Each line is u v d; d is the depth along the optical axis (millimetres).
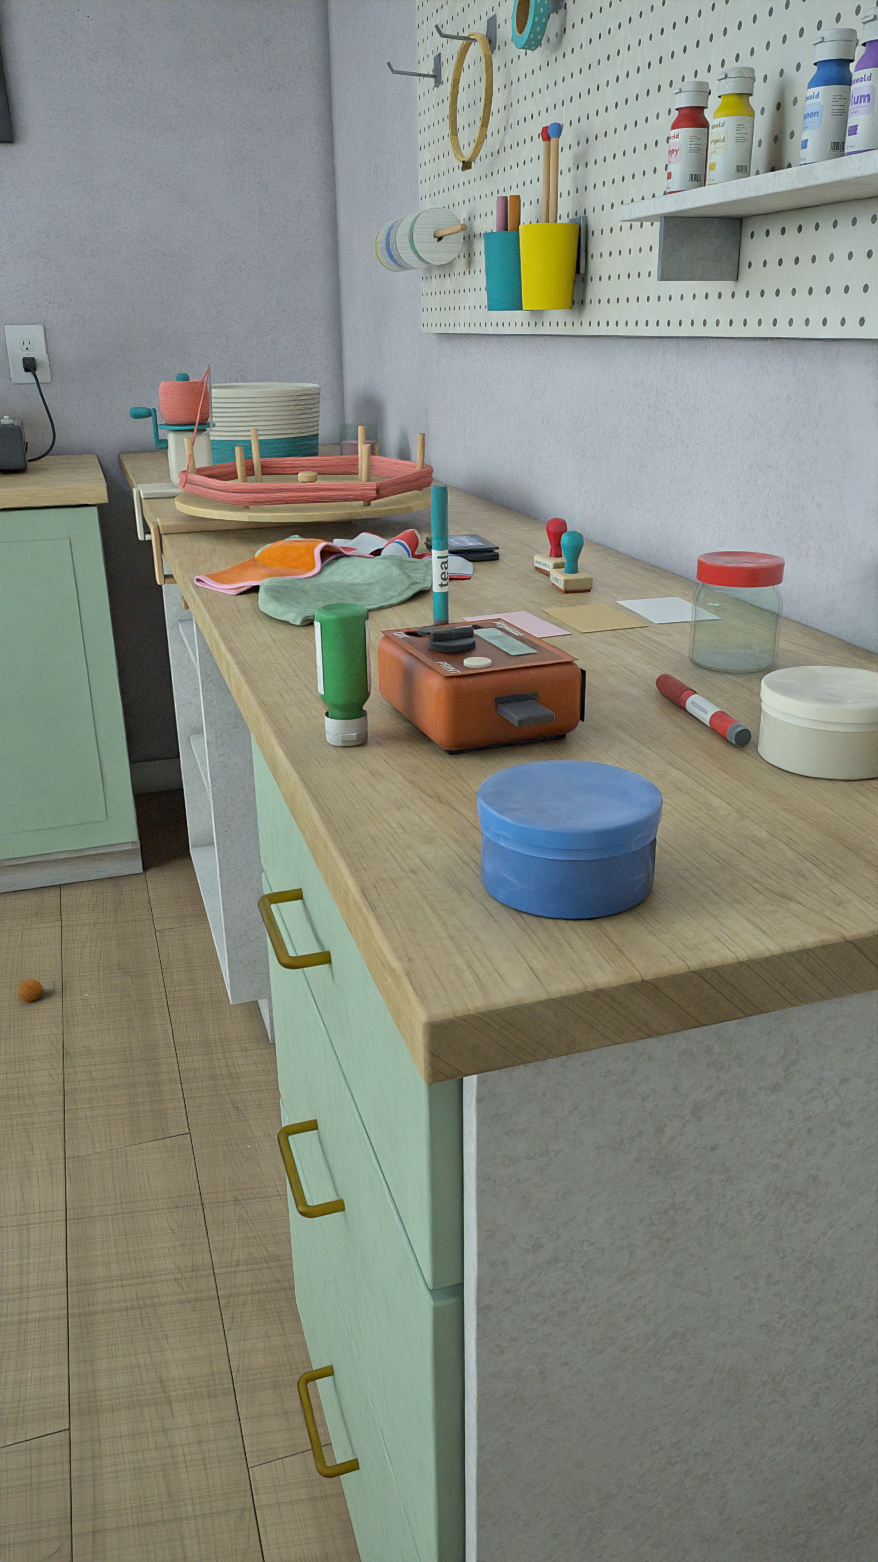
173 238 2538
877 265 907
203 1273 1457
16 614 2176
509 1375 605
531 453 1698
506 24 1529
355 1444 943
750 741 793
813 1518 745
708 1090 575
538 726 780
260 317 2652
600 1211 582
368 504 1548
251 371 2688
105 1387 1302
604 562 1390
